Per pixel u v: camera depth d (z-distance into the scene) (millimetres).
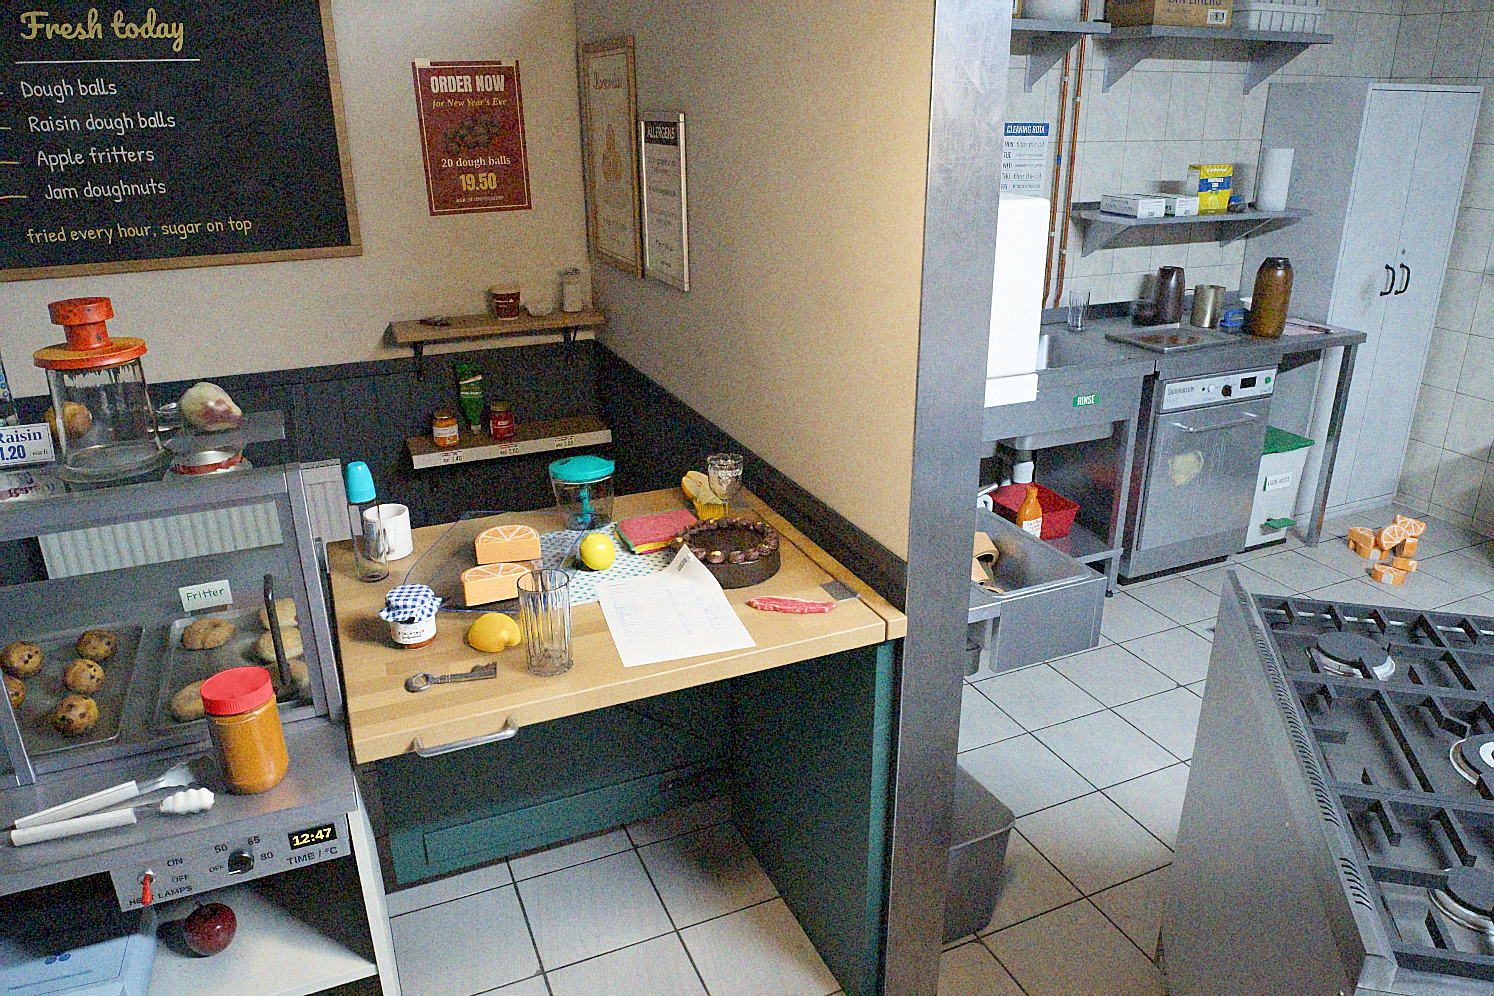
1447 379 4355
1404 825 1250
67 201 2592
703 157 2231
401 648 1615
